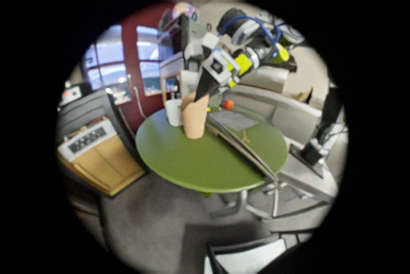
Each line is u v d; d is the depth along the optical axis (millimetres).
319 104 314
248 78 497
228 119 355
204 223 479
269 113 491
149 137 235
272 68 339
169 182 780
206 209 578
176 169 149
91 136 306
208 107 443
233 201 480
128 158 641
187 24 379
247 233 373
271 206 512
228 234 393
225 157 175
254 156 159
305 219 264
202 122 207
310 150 165
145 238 316
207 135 246
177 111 256
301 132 348
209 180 132
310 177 135
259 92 443
